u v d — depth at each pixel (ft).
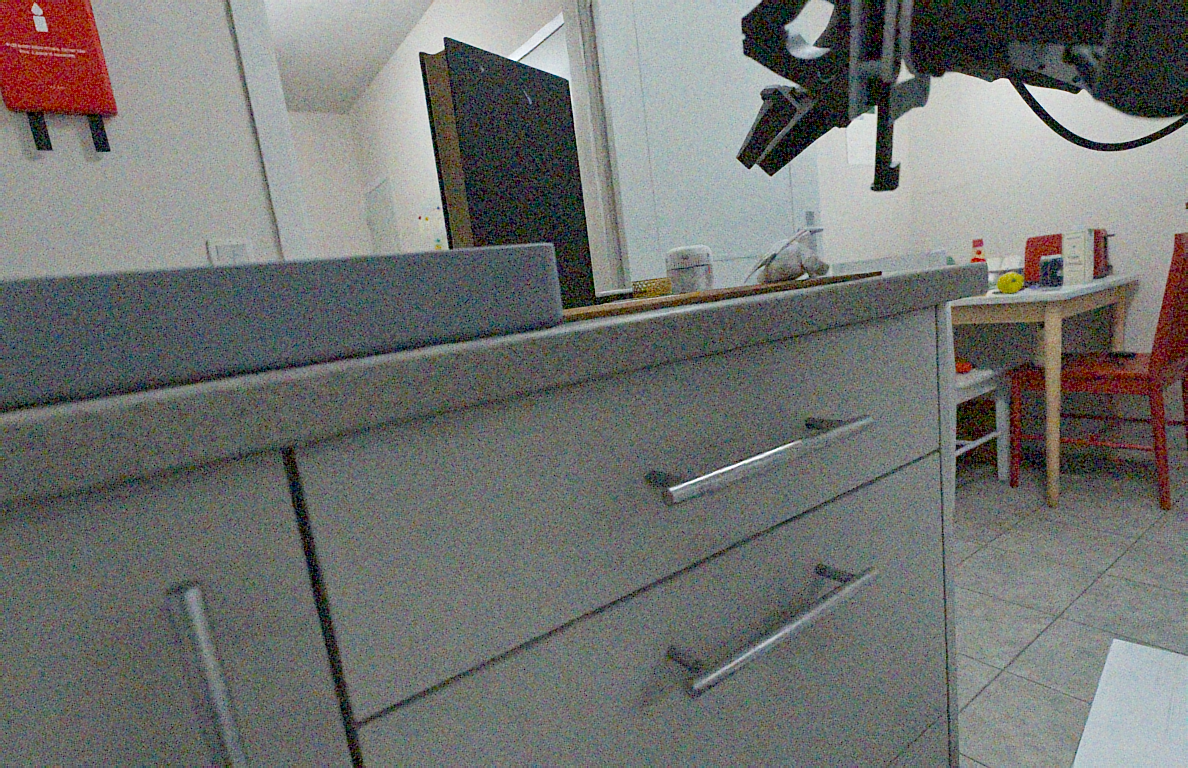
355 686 0.985
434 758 1.072
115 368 0.758
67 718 0.782
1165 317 6.304
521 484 1.131
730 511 1.457
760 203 7.300
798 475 1.594
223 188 4.560
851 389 1.700
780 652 1.604
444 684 1.084
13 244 3.938
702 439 1.387
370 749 1.006
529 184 1.948
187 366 0.800
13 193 3.921
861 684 1.838
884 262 7.157
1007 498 7.470
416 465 1.016
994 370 7.616
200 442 0.759
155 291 0.775
